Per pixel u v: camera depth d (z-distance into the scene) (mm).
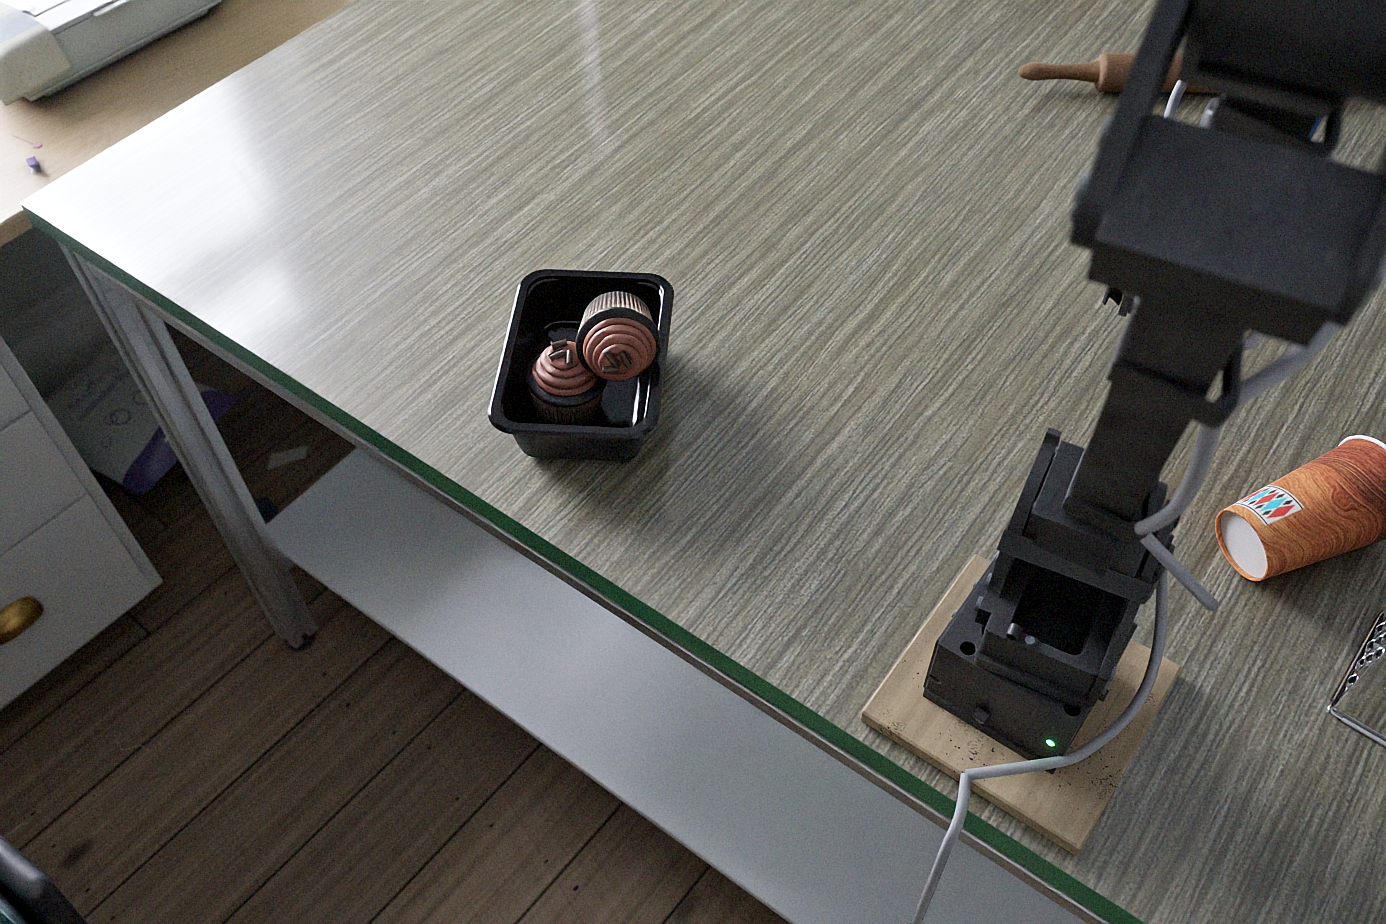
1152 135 358
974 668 740
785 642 840
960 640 748
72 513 1599
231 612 1846
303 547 1634
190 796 1661
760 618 852
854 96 1241
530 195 1150
